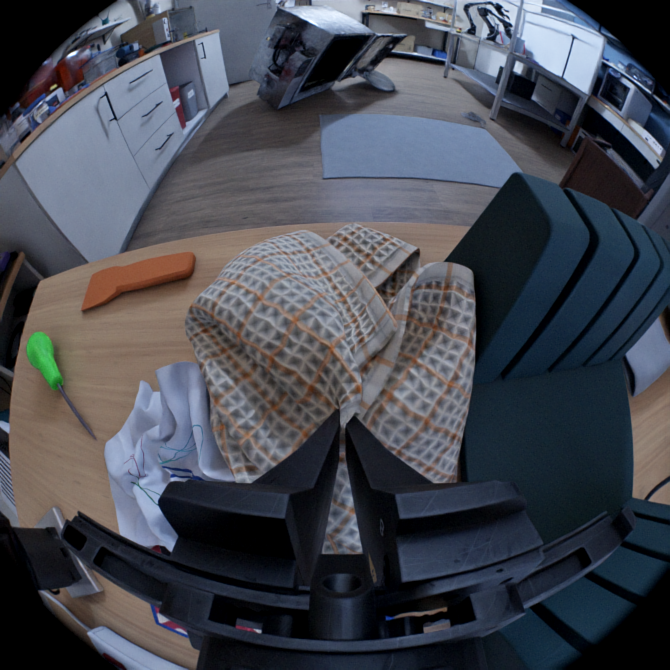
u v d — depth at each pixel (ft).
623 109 2.239
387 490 0.180
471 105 5.678
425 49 7.771
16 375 0.503
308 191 3.543
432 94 5.786
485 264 0.379
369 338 0.434
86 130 1.533
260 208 3.413
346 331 0.489
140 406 0.458
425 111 5.030
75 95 1.005
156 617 0.269
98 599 0.239
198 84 4.039
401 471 0.235
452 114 5.104
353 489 0.305
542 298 0.304
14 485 0.316
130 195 2.901
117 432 0.481
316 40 3.173
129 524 0.381
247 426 0.391
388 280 0.631
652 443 0.428
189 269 0.627
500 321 0.350
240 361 0.444
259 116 4.821
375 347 0.410
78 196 1.843
